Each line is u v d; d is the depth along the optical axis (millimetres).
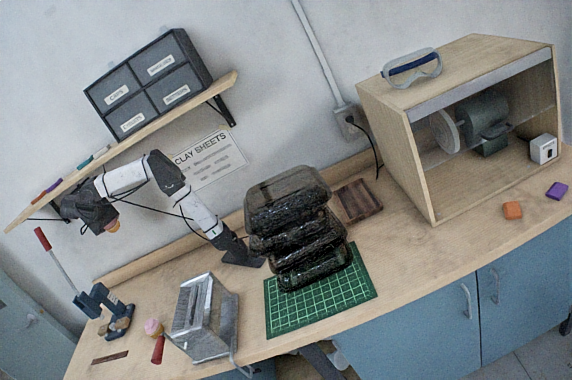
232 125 1088
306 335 731
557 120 691
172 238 1300
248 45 971
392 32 984
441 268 700
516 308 856
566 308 929
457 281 743
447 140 881
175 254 1314
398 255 798
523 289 811
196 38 942
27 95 943
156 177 864
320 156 1185
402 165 852
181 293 870
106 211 980
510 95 857
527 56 612
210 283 897
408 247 802
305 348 804
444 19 968
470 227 749
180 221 1263
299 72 1029
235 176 1191
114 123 934
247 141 1130
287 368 1433
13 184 1099
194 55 899
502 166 837
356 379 1238
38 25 837
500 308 839
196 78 997
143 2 864
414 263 752
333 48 999
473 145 943
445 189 886
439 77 722
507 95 873
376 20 962
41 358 1459
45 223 1204
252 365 1263
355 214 1009
